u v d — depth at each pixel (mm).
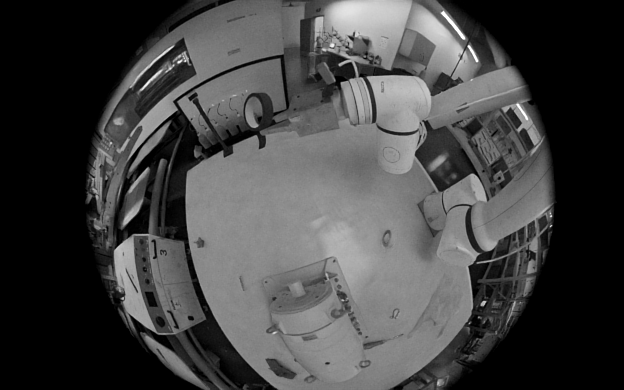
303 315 187
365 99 178
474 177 284
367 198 544
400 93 157
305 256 446
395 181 586
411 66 1501
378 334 311
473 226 186
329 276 402
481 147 762
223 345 578
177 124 1931
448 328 244
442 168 1730
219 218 472
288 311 195
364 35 1332
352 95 181
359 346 177
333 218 505
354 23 1290
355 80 175
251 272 405
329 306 215
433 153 1847
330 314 200
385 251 461
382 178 587
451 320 268
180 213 1191
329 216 507
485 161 741
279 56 860
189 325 245
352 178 577
